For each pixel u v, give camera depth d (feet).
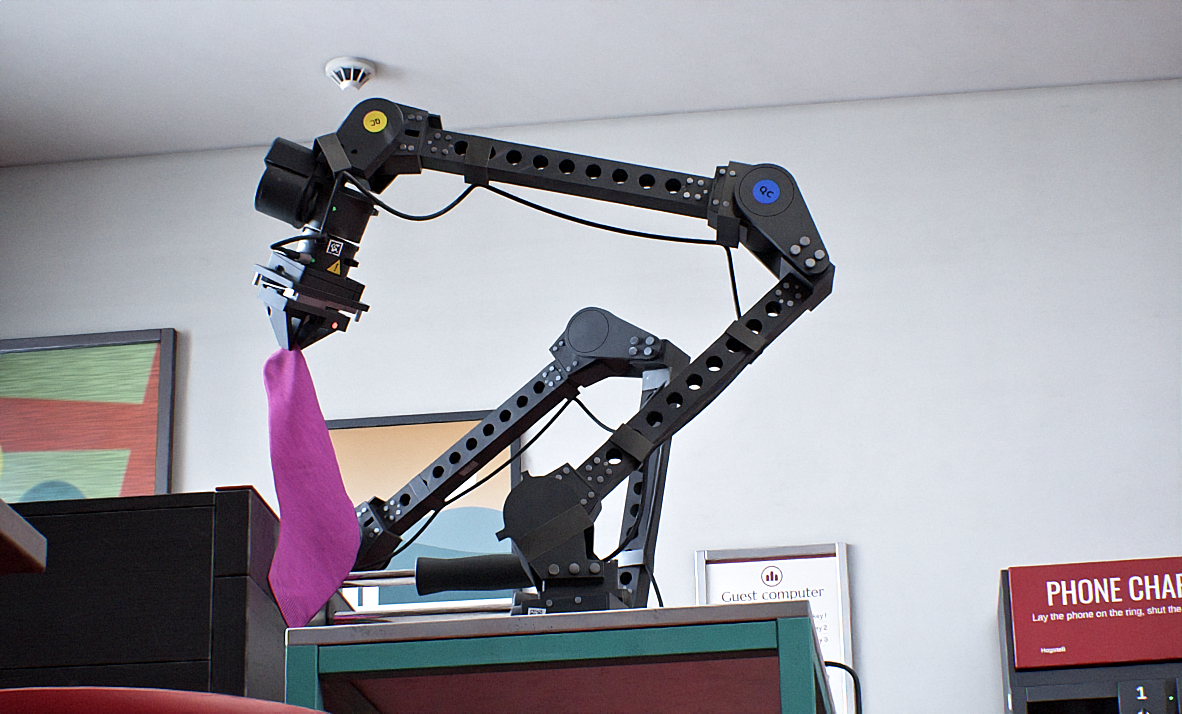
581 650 7.205
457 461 10.421
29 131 19.348
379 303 19.114
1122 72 18.810
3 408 19.166
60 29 17.854
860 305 18.619
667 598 18.044
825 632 17.791
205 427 18.949
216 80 18.650
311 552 8.331
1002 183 18.807
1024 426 18.142
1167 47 18.446
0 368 19.285
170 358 19.071
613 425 18.543
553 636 7.230
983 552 17.864
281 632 8.247
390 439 18.705
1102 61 18.641
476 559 8.420
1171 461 17.913
